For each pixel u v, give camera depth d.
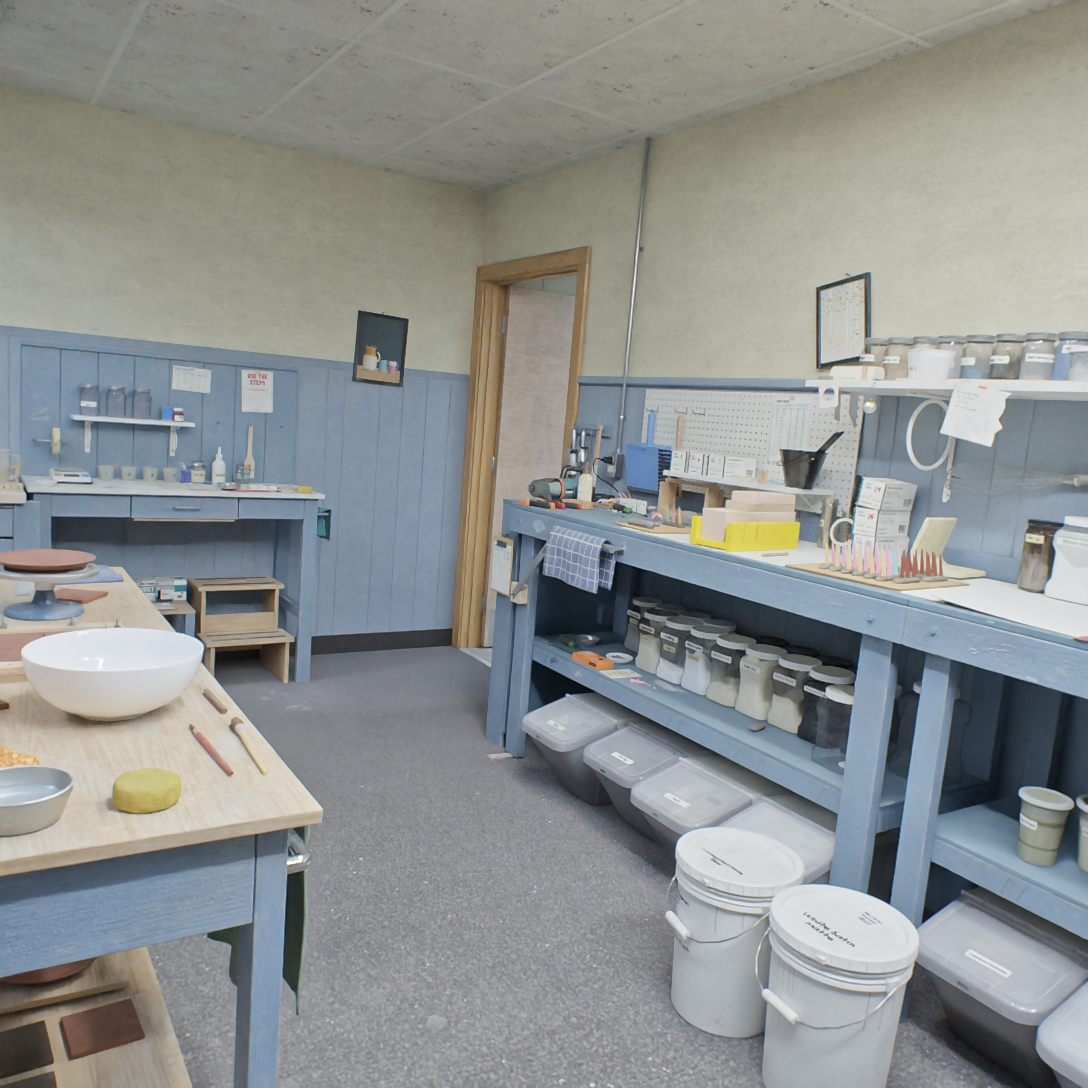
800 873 2.075
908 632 2.097
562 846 2.944
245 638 4.273
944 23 2.566
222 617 4.353
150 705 1.303
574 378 4.258
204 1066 1.860
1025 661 1.868
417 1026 2.032
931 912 2.719
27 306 3.982
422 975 2.216
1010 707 2.522
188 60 3.351
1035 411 2.459
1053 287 2.425
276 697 4.165
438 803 3.188
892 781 2.431
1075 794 2.376
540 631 3.775
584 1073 1.929
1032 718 2.388
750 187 3.348
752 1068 1.987
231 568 4.617
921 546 2.537
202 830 1.024
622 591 3.858
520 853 2.874
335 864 2.711
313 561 4.345
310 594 4.363
